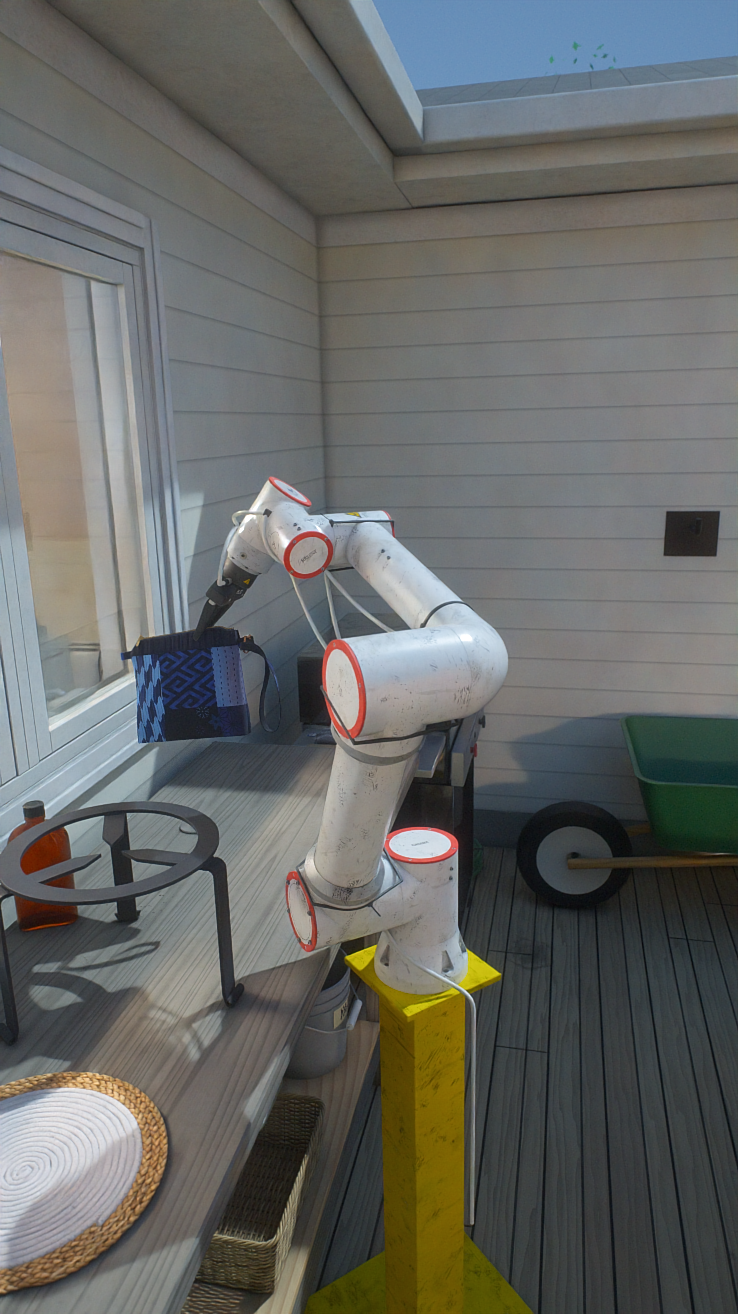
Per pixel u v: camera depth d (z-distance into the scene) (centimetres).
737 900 314.7
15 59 143.6
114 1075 110.4
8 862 119.2
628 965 278.9
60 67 156.0
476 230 301.8
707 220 286.1
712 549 311.6
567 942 292.0
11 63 142.6
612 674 331.2
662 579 318.3
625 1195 196.4
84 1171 95.3
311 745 226.6
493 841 358.1
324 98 199.7
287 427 288.3
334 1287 175.8
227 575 143.4
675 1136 212.2
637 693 331.0
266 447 269.0
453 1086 142.2
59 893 110.8
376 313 315.9
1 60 140.1
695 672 324.3
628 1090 227.1
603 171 265.6
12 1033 116.3
